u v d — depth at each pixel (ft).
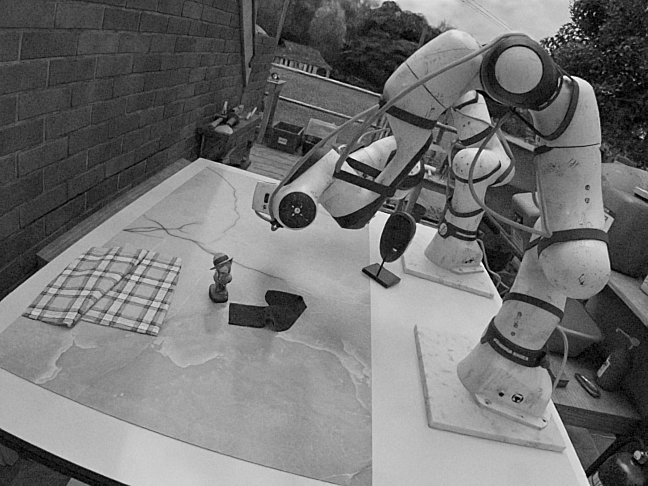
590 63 70.399
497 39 1.790
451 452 2.181
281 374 2.363
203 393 2.066
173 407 1.927
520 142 10.343
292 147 17.683
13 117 2.667
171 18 4.710
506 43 1.755
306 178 2.474
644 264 4.243
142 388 1.962
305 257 3.709
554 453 2.347
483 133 3.900
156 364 2.132
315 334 2.786
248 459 1.804
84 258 2.701
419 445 2.173
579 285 1.932
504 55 1.761
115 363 2.038
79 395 1.785
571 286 1.958
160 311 2.495
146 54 4.482
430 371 2.693
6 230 2.970
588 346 4.500
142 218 3.461
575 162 1.948
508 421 2.439
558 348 4.527
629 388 4.149
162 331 2.367
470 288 4.045
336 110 97.296
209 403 2.022
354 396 2.372
